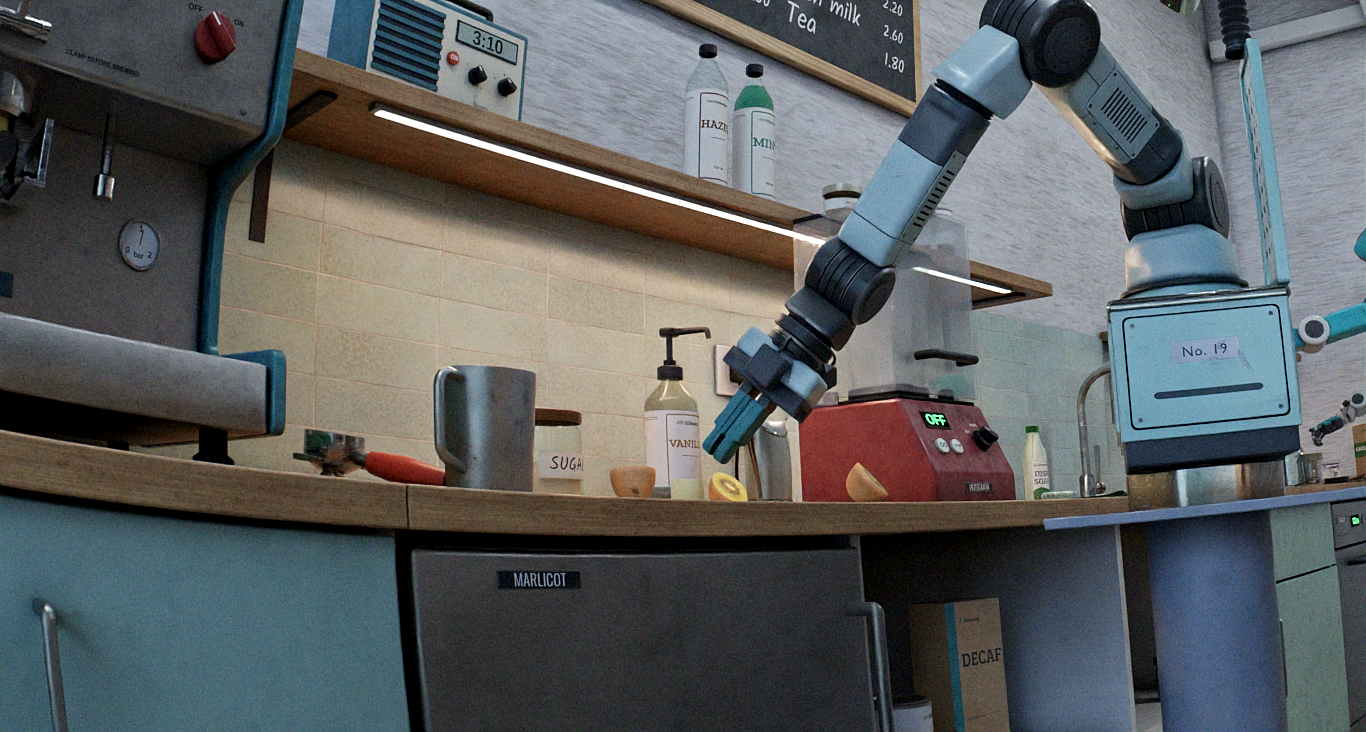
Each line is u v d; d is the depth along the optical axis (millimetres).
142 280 824
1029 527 1907
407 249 1409
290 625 646
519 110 1450
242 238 1172
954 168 1223
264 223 1205
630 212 1704
